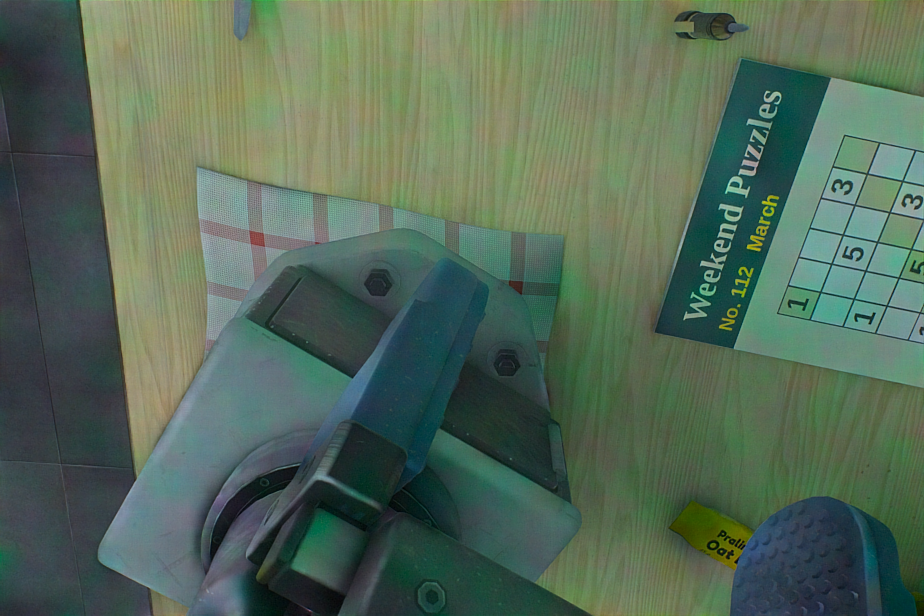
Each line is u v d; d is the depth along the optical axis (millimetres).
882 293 526
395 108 504
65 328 1388
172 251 545
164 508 406
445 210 526
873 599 147
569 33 483
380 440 115
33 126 1264
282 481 366
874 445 572
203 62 499
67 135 1266
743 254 522
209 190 527
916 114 485
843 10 471
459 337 135
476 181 518
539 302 544
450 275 143
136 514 408
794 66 483
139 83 506
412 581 100
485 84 496
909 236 512
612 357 558
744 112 490
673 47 483
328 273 494
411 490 367
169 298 558
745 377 558
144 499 404
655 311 544
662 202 517
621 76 490
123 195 533
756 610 170
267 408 382
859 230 512
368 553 107
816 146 495
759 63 479
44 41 1216
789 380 557
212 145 518
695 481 590
